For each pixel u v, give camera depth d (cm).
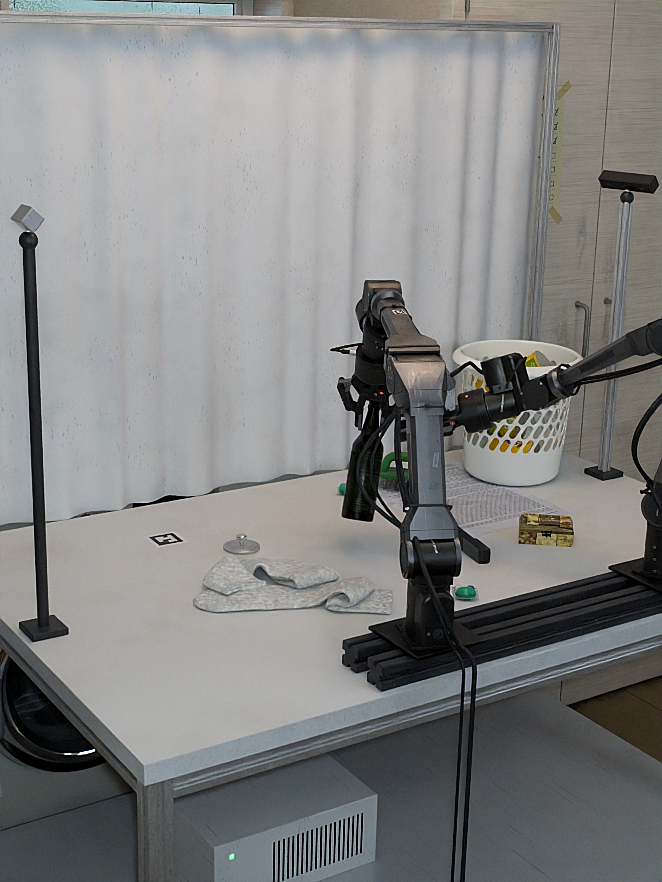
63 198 252.2
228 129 267.9
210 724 192.2
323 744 198.8
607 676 380.0
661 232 347.8
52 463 263.9
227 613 227.8
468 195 303.0
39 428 209.3
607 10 320.1
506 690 216.2
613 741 311.4
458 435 319.4
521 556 254.9
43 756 287.6
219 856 244.3
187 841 252.6
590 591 230.9
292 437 295.2
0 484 261.9
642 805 286.3
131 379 270.3
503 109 302.8
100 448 269.7
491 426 249.0
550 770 298.8
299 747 197.5
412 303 301.0
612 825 278.9
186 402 276.9
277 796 259.6
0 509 263.2
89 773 300.4
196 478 281.8
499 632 213.5
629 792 291.0
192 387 276.3
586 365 235.7
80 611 227.3
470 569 248.4
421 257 300.1
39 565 215.4
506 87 301.5
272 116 271.5
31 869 260.2
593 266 338.2
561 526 259.5
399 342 216.7
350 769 297.3
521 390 243.8
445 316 306.3
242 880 248.6
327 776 266.8
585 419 350.1
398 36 282.0
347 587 229.7
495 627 215.3
